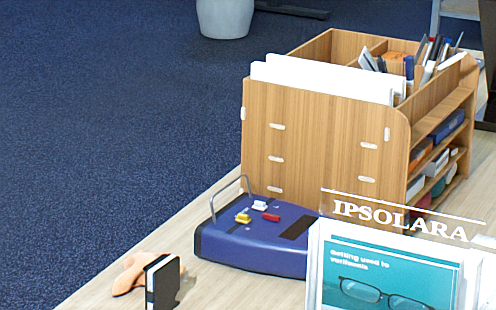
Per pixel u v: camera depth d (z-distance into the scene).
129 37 4.660
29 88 4.051
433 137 1.706
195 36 4.690
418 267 1.227
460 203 1.771
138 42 4.597
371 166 1.584
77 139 3.606
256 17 4.977
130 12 5.015
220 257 1.552
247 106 1.651
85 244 2.931
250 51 4.511
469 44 4.655
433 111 1.701
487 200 1.784
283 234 1.544
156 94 4.016
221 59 4.407
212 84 4.128
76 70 4.249
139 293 1.491
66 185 3.274
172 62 4.361
